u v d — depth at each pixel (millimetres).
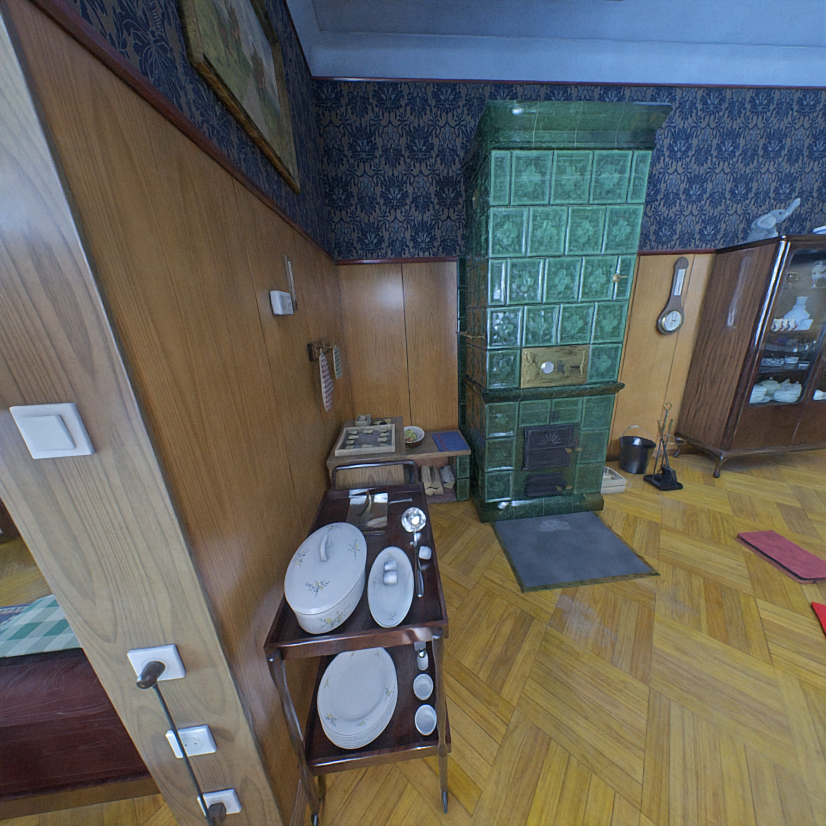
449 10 1623
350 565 782
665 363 2625
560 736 1030
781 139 2205
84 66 402
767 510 2084
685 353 2616
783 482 2392
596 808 879
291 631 746
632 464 2588
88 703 698
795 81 2104
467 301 2146
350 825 869
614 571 1659
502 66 1912
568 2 1589
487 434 1915
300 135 1514
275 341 975
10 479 455
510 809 884
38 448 433
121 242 439
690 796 892
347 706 917
